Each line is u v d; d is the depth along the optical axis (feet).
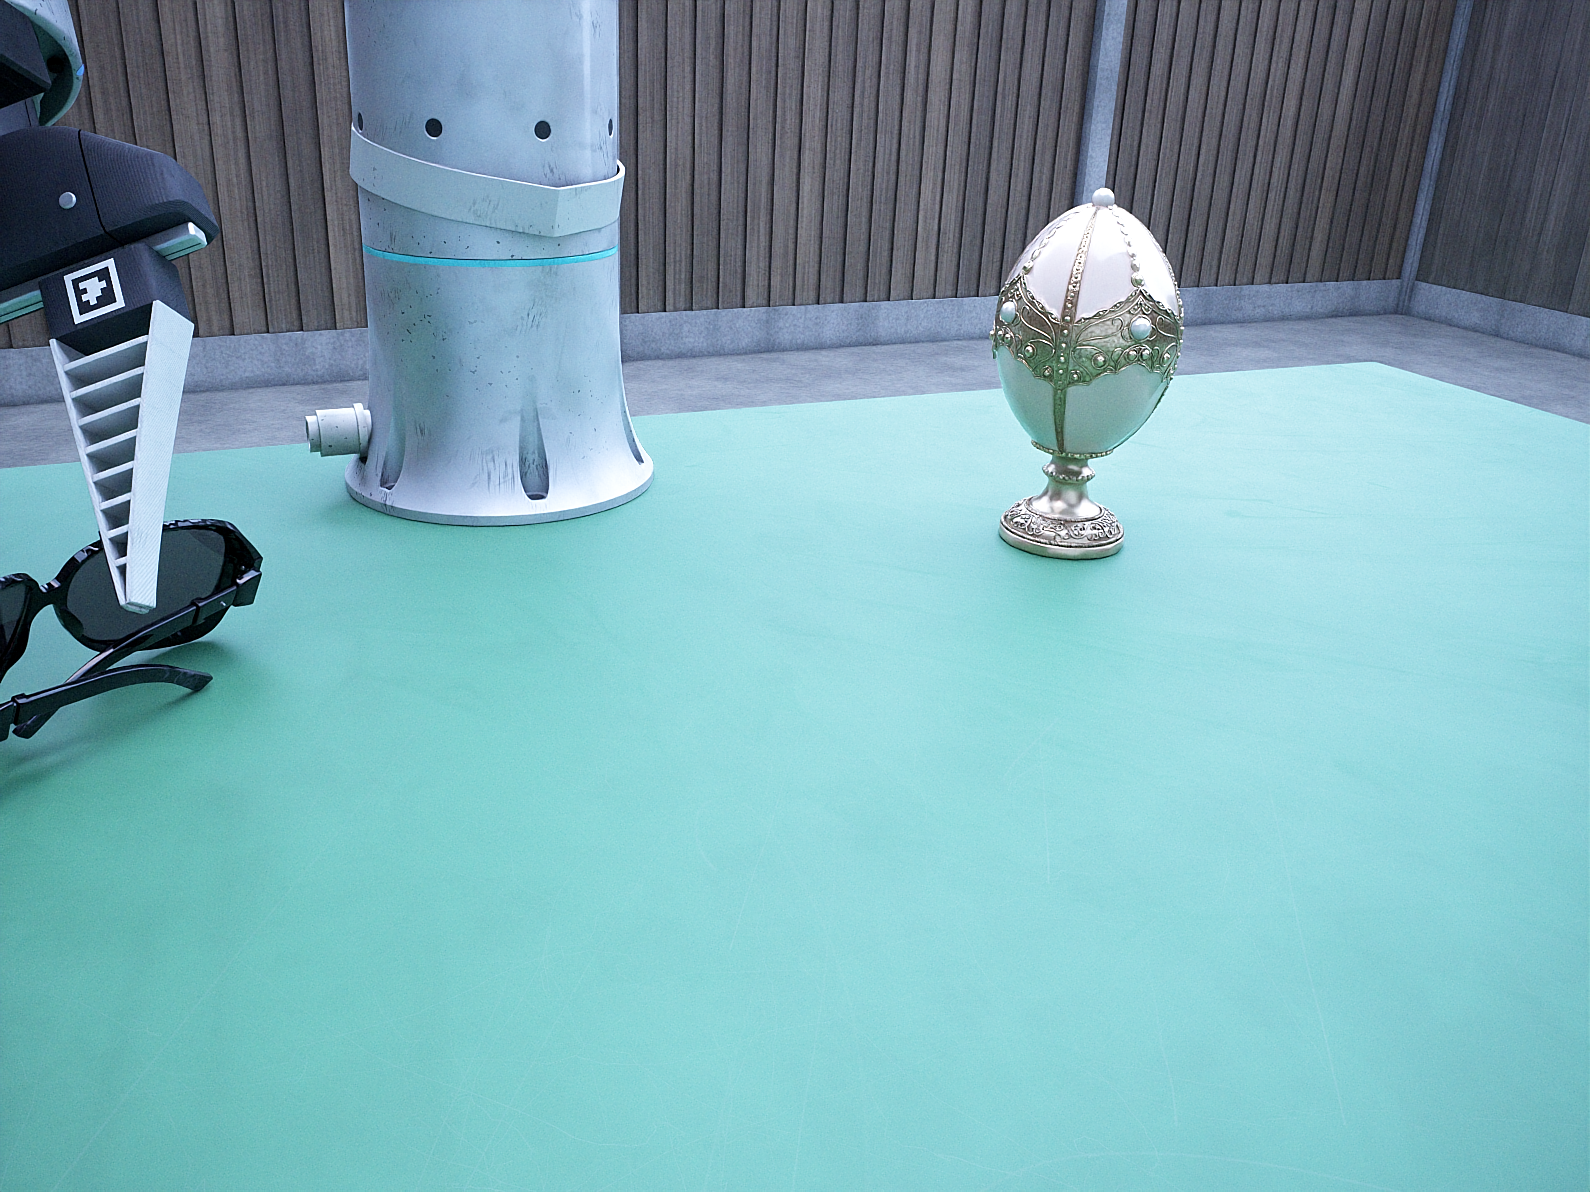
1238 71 17.116
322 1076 0.950
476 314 1.954
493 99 1.841
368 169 1.929
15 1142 0.877
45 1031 0.976
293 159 12.484
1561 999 1.087
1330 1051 1.020
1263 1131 0.940
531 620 1.711
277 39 12.034
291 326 13.063
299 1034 0.989
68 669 1.525
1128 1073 0.990
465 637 1.654
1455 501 2.368
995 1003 1.058
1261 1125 0.945
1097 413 1.891
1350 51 17.835
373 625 1.675
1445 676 1.671
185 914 1.116
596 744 1.419
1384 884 1.235
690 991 1.056
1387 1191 0.891
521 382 2.008
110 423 1.403
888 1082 0.972
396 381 2.033
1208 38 16.721
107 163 1.403
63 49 1.523
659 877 1.199
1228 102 17.216
